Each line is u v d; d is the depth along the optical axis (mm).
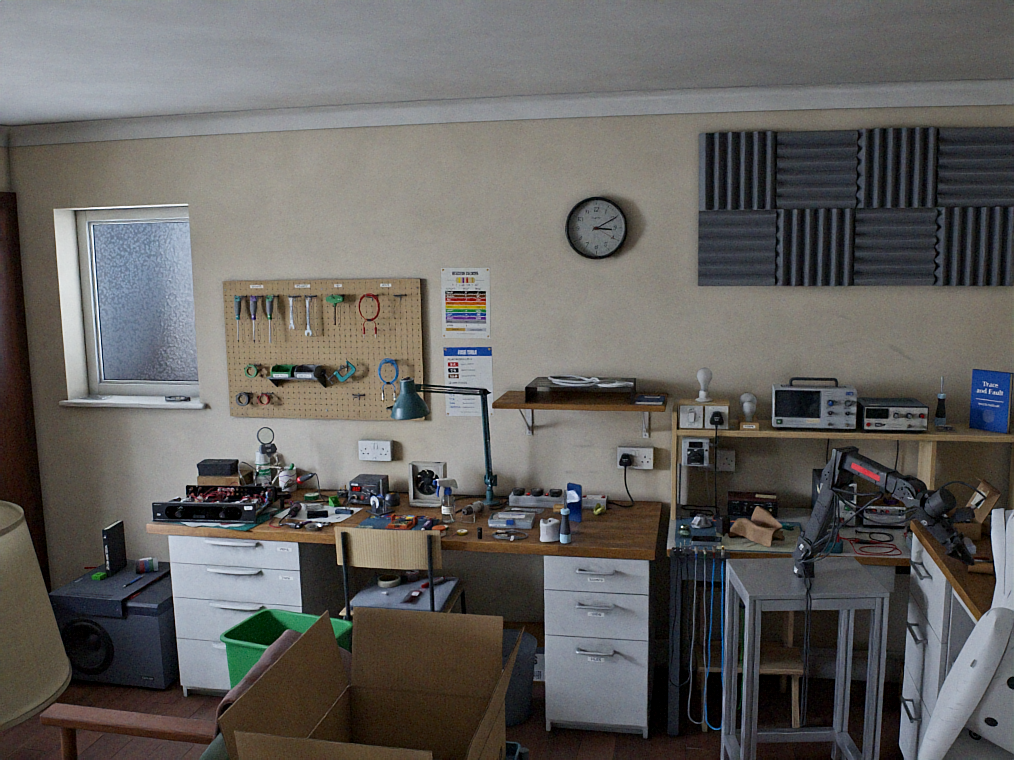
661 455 3890
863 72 3245
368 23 2443
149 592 3925
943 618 2648
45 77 3047
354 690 1937
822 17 2430
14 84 3150
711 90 3583
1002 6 2294
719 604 3933
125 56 2764
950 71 3216
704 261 3732
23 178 4289
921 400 3655
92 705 3725
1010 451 3615
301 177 4022
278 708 1651
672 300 3790
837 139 3551
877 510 3471
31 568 1242
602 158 3763
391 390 4057
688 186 3713
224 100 3664
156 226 4396
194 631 3729
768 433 3530
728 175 3645
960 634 2634
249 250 4117
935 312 3598
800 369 3730
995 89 3417
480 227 3901
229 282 4133
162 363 4493
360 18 2386
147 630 3807
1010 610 760
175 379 4492
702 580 3333
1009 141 3439
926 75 3300
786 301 3703
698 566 3328
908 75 3302
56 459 4471
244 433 4250
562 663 3438
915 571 2839
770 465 3808
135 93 3431
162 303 4447
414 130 3896
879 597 2808
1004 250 3496
